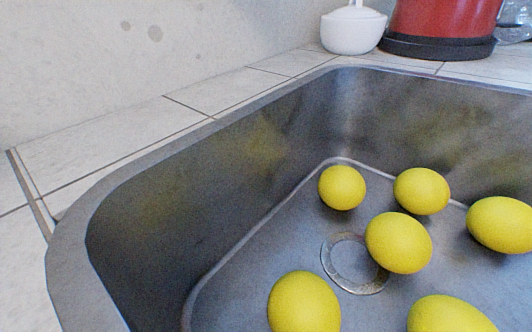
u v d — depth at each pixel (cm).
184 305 24.7
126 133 22.1
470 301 24.5
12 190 16.3
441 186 29.9
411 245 23.5
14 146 21.2
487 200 28.3
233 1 32.8
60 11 20.2
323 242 30.4
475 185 32.6
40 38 19.9
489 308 24.0
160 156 18.6
